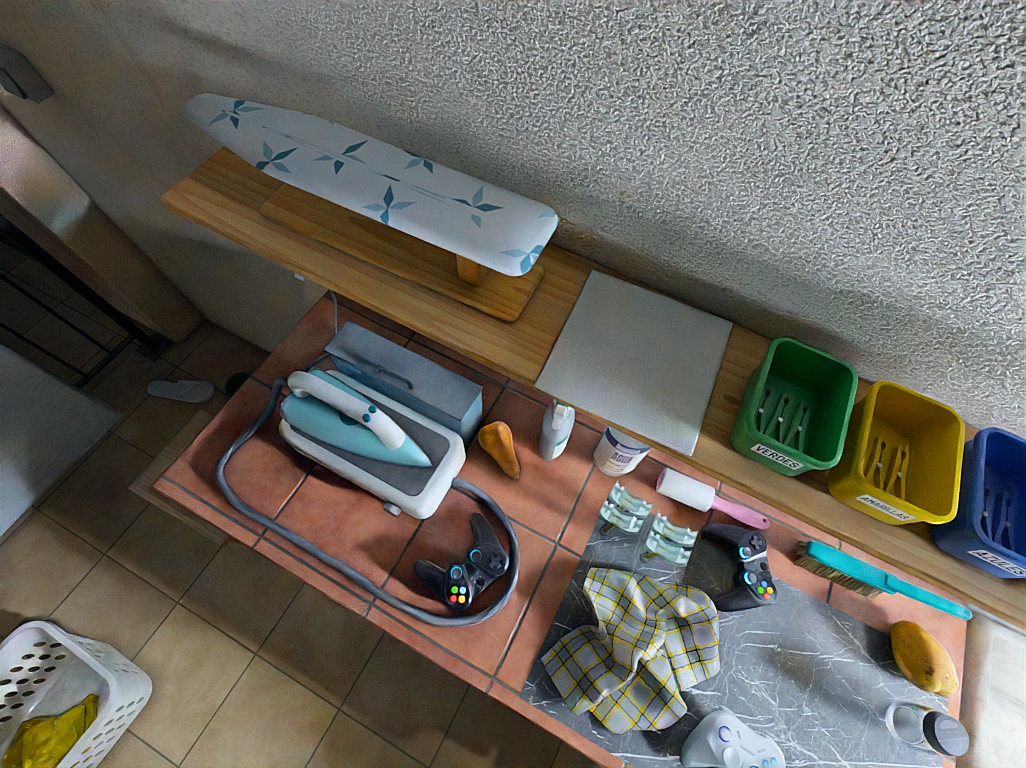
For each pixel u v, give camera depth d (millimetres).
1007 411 555
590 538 945
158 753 1452
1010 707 1102
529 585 902
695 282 622
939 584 515
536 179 609
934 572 513
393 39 544
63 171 1433
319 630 1619
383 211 547
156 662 1554
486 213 551
